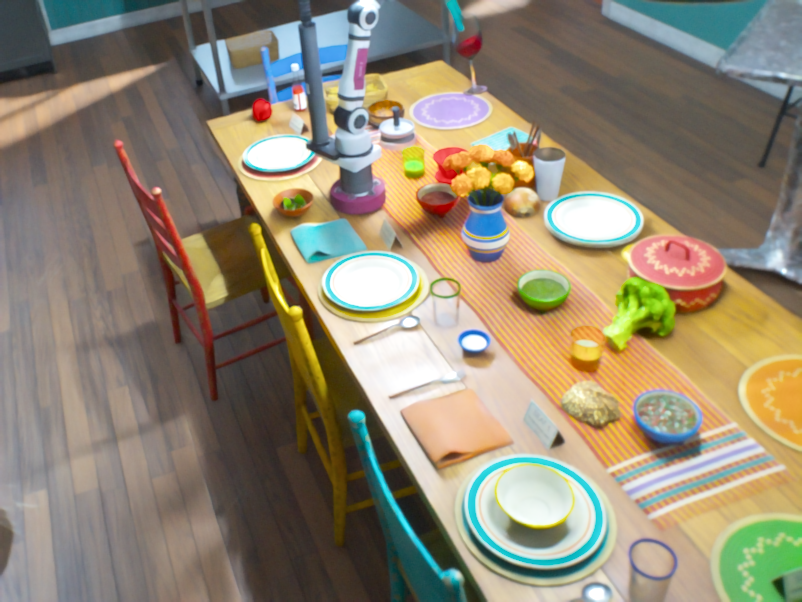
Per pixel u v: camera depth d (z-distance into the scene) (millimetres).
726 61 2710
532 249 2310
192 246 3071
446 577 1362
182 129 4923
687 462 1672
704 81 4561
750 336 1935
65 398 3150
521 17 5659
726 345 1921
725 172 3812
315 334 3264
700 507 1586
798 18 2910
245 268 2918
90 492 2761
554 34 5352
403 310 2165
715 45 4652
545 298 2074
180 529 2593
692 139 4084
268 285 2227
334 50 3476
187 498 2688
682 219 3563
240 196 3317
